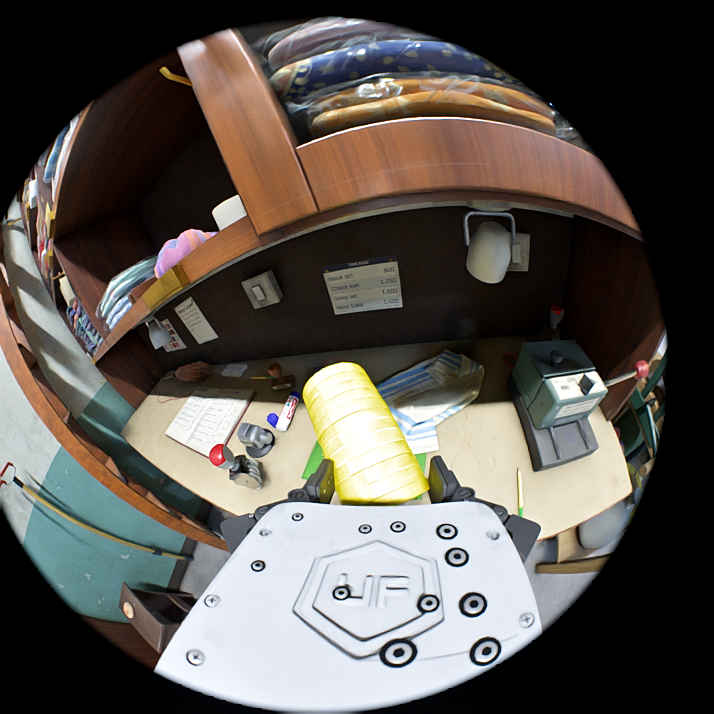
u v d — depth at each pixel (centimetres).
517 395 24.4
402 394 37.2
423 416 30.6
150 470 76.8
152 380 85.0
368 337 49.8
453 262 31.4
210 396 57.4
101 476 30.5
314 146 6.0
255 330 57.5
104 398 60.5
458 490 7.9
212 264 14.0
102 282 29.0
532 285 26.5
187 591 56.5
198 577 66.1
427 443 28.1
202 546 84.5
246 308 52.5
